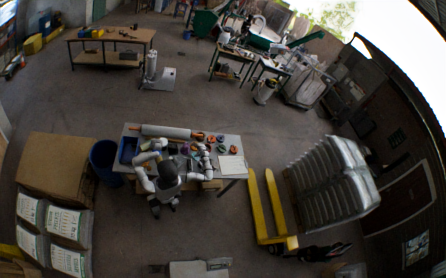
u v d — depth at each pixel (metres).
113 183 1.654
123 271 1.263
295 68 4.141
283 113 4.187
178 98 3.163
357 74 4.343
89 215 1.336
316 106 5.397
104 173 1.431
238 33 5.636
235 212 2.194
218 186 1.981
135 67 3.016
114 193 1.762
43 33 2.388
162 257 1.538
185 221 1.899
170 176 0.883
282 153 3.246
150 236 1.638
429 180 1.299
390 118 4.381
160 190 0.988
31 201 0.886
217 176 1.511
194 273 1.484
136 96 2.821
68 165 1.325
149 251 1.527
